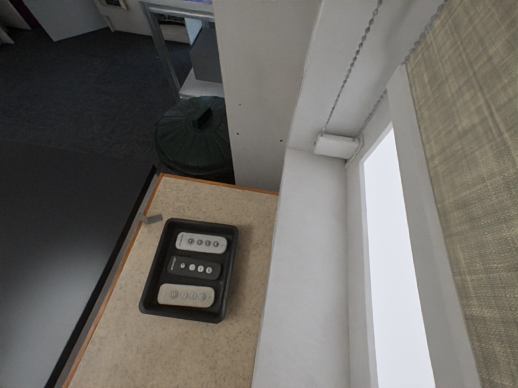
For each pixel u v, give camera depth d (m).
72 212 0.595
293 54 0.423
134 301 0.465
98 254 0.547
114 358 0.421
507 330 0.088
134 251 0.513
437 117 0.143
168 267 0.484
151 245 0.520
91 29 2.289
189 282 0.483
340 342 0.241
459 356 0.100
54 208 0.599
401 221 0.196
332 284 0.268
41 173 0.648
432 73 0.157
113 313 0.454
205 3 1.052
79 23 2.208
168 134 0.937
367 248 0.246
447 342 0.106
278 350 0.236
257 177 0.872
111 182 0.641
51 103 1.816
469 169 0.114
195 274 0.479
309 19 0.368
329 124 0.304
